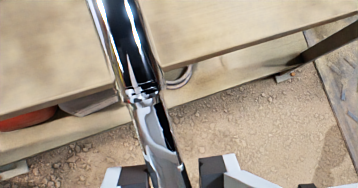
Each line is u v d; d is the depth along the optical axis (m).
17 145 0.739
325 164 1.199
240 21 0.260
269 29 0.267
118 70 0.117
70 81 0.213
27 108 0.206
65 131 0.774
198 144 1.063
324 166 1.196
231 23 0.257
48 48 0.212
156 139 0.125
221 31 0.253
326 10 0.289
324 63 1.269
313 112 1.220
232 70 0.937
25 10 0.212
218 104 1.108
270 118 1.161
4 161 0.726
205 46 0.247
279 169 1.138
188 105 1.075
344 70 1.293
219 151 1.081
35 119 0.688
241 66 0.948
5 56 0.204
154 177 0.126
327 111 1.240
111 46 0.116
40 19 0.214
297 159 1.166
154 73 0.121
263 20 0.267
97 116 0.802
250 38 0.260
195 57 0.244
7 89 0.201
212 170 0.130
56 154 0.930
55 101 0.216
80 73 0.216
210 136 1.080
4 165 0.742
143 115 0.123
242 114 1.129
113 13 0.114
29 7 0.213
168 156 0.126
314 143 1.199
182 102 0.875
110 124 0.808
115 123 0.813
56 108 0.760
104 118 0.806
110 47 0.116
